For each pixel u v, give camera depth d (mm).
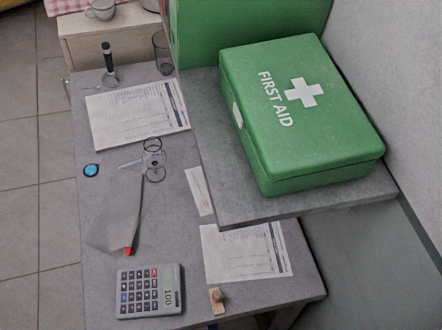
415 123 654
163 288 1070
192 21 781
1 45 2627
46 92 2418
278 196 713
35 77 2481
